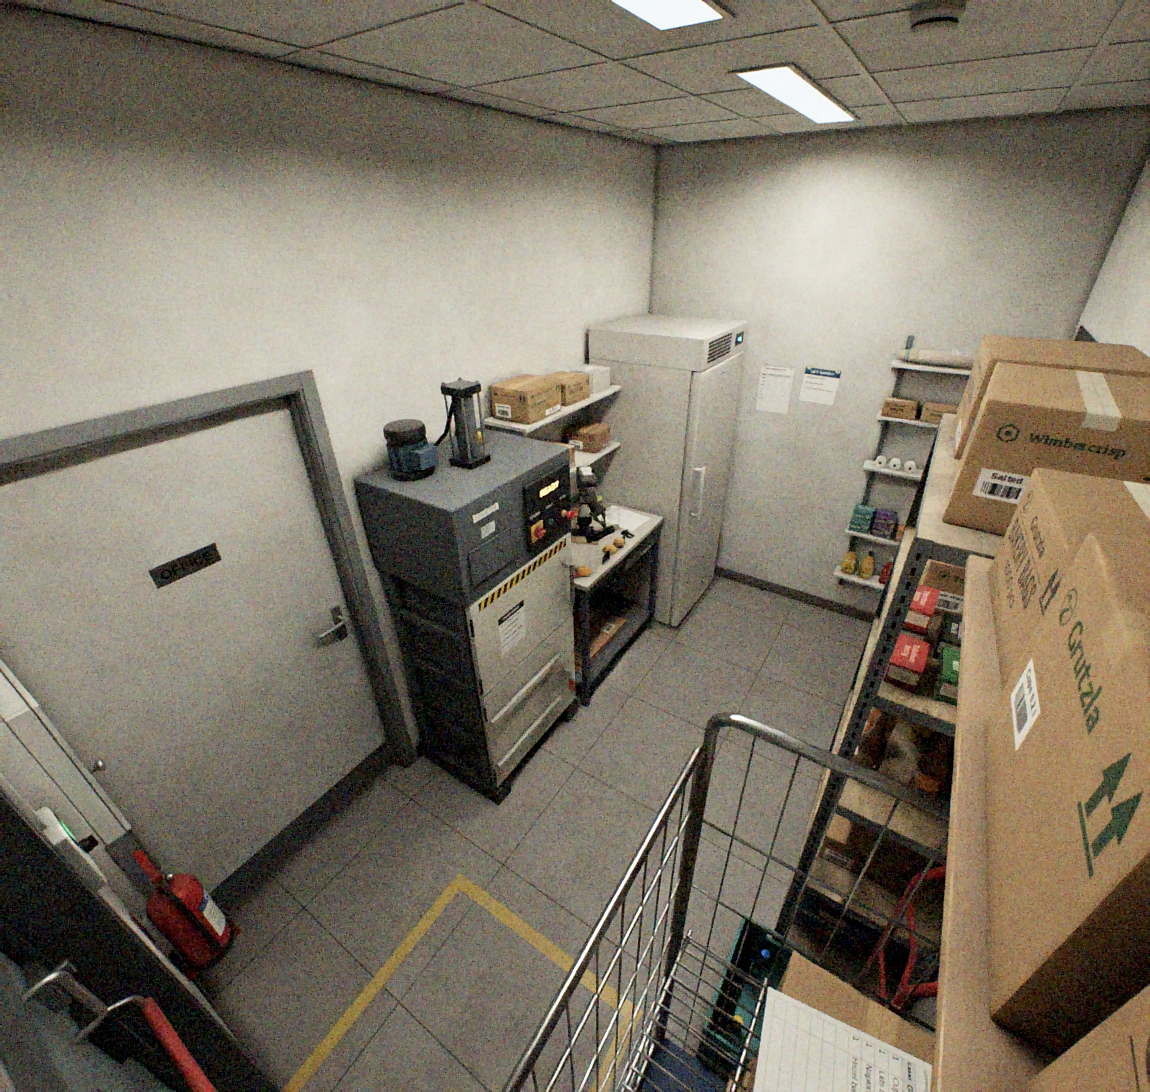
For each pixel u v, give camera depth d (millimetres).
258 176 1545
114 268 1336
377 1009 1967
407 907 2266
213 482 1740
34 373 1266
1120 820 350
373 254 1912
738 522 4090
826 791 1579
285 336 1734
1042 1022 414
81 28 1175
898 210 2780
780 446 3660
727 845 2484
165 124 1341
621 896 764
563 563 2554
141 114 1298
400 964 2089
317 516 2093
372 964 2089
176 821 1939
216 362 1587
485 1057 1850
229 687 1975
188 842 2000
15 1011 321
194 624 1810
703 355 2831
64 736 1577
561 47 1445
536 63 1585
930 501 1284
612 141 2881
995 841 546
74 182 1234
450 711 2578
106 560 1551
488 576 2086
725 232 3266
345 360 1933
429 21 1246
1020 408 1028
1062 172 2409
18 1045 287
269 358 1711
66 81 1179
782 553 4004
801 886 1827
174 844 1955
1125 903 336
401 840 2517
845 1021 985
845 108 2210
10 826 945
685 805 2658
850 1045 955
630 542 3111
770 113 2340
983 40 1409
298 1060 1843
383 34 1324
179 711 1844
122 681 1670
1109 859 349
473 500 1903
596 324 3232
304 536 2069
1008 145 2464
